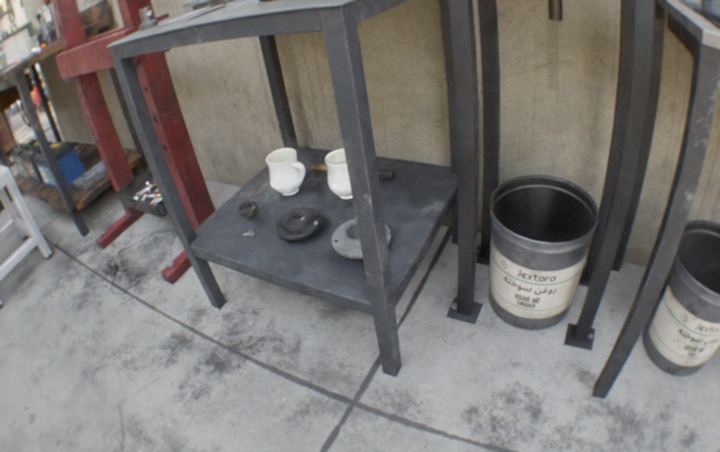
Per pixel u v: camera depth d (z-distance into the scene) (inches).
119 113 76.85
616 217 28.26
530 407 33.00
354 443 33.30
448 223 54.23
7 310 52.17
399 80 45.70
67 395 38.86
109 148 59.56
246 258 39.52
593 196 41.86
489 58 34.85
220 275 53.24
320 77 50.30
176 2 53.00
